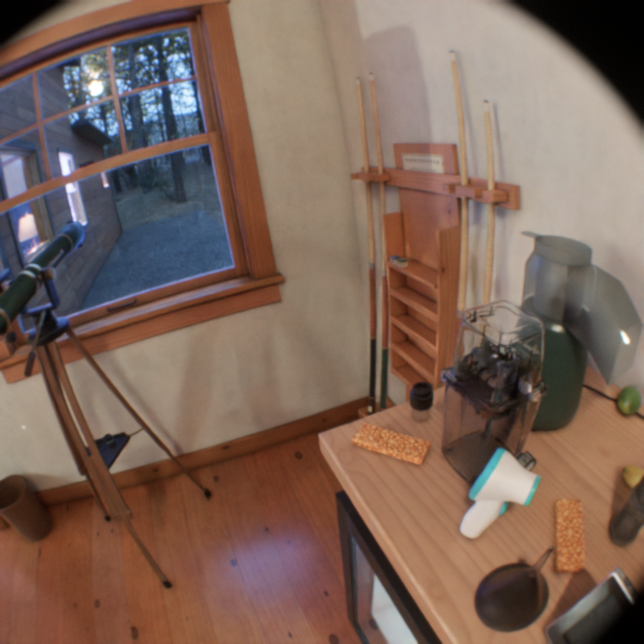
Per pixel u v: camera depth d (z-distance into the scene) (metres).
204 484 1.775
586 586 0.287
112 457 1.213
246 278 1.555
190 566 1.369
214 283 1.570
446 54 0.672
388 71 0.919
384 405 1.621
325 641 1.024
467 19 0.531
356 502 0.533
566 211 0.592
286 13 1.023
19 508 1.369
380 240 1.416
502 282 0.871
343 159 1.409
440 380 1.179
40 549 1.432
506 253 0.821
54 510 1.668
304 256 1.560
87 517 1.627
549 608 0.287
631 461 0.416
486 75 0.603
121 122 1.176
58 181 1.165
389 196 1.242
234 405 1.785
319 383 1.878
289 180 1.392
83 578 1.303
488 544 0.398
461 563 0.387
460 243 0.967
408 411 0.655
